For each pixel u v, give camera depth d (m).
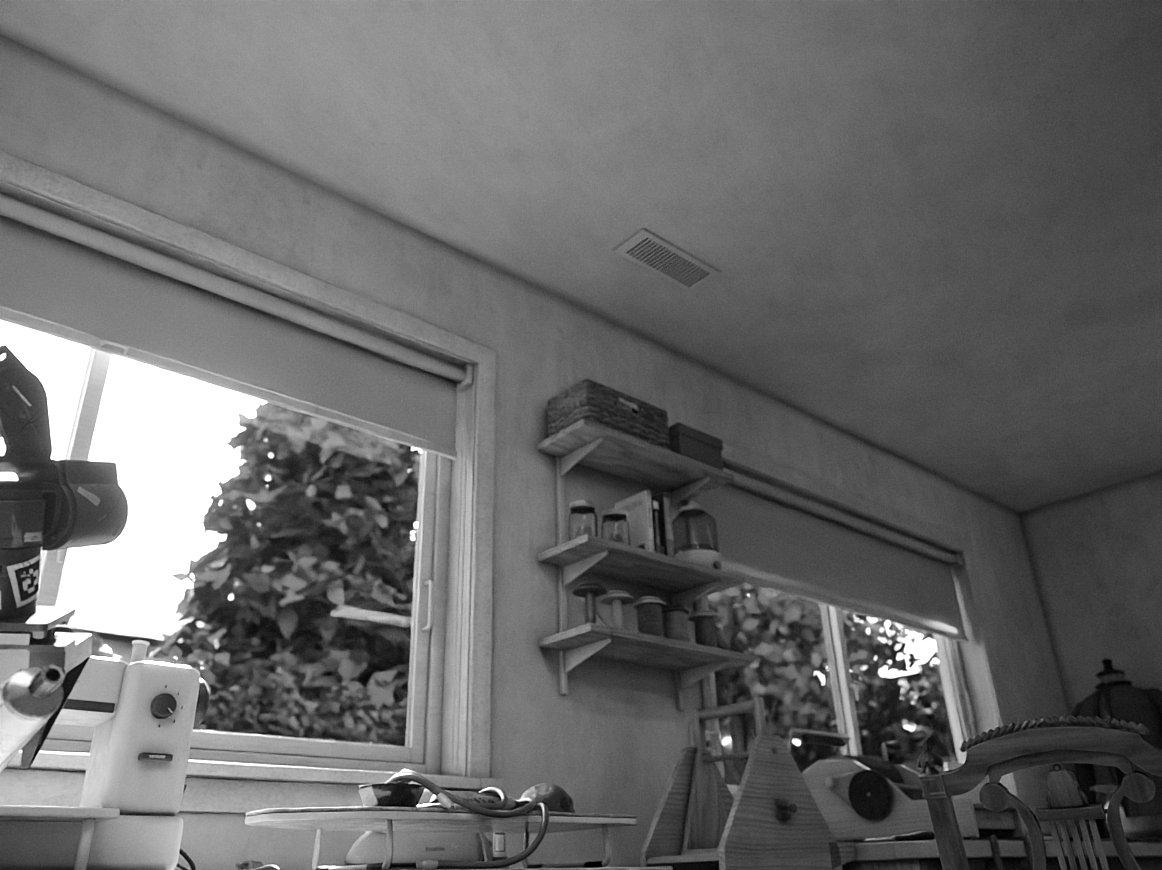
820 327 3.116
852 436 3.882
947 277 2.874
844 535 3.663
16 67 1.977
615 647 2.381
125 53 2.033
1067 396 3.614
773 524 3.356
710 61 2.094
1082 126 2.306
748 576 3.129
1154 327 3.170
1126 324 3.148
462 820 1.405
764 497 3.386
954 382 3.488
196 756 1.828
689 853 2.187
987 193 2.524
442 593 2.352
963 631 4.033
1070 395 3.607
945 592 4.051
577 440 2.546
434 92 2.155
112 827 1.227
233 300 2.192
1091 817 1.211
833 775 2.607
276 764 1.926
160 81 2.105
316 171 2.381
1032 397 3.614
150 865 1.242
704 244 2.694
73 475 0.753
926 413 3.716
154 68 2.072
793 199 2.526
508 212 2.544
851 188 2.491
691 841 2.223
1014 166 2.430
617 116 2.236
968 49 2.082
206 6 1.931
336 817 1.308
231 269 2.156
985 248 2.745
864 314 3.051
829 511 3.567
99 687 1.302
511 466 2.527
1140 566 4.282
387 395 2.391
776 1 1.955
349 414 2.292
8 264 1.869
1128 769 1.197
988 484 4.410
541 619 2.407
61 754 1.552
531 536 2.486
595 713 2.417
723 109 2.225
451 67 2.090
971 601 4.082
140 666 1.334
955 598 4.091
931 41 2.059
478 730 2.147
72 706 1.270
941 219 2.619
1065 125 2.301
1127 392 3.596
